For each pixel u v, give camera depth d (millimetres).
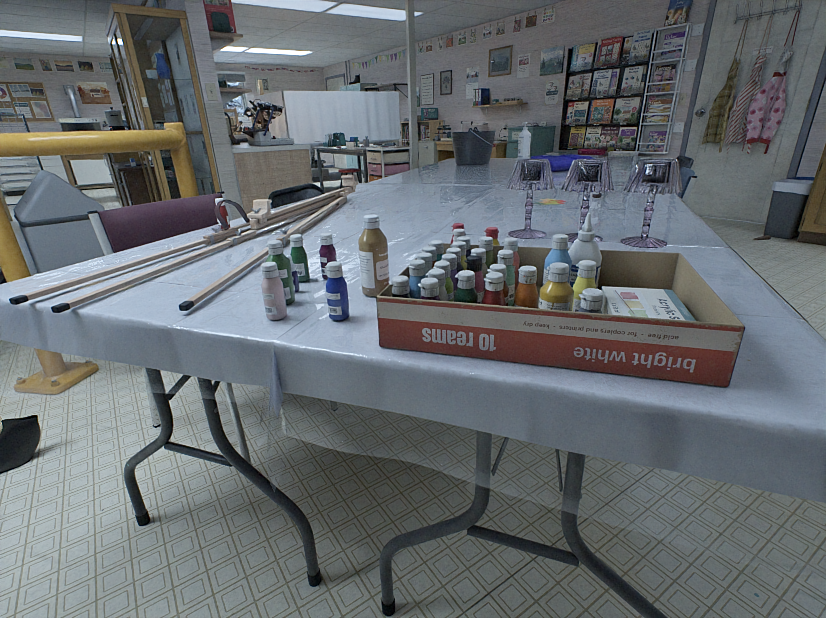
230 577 1148
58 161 8323
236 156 3557
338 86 10661
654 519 1270
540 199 1830
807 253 3512
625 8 4994
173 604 1091
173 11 3068
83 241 2539
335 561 1177
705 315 632
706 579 1107
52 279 1038
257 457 1554
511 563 1156
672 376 559
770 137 4148
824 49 3804
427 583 1114
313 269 1050
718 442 512
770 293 822
